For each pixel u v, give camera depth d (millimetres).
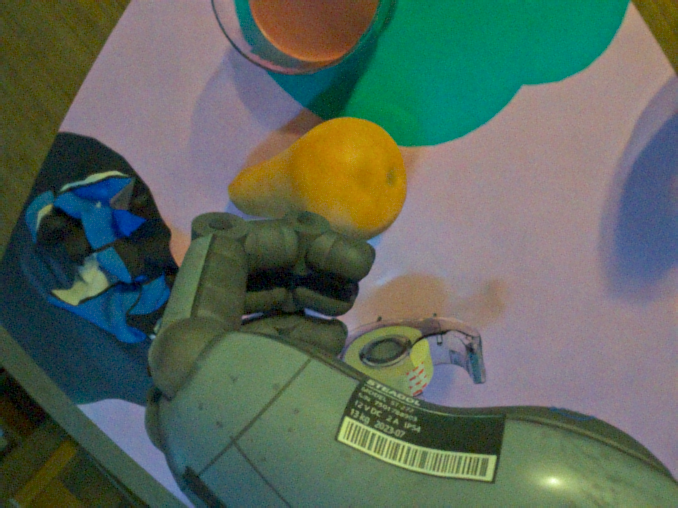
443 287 294
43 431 1742
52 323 464
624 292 257
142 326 356
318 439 70
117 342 437
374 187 215
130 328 368
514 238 263
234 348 80
